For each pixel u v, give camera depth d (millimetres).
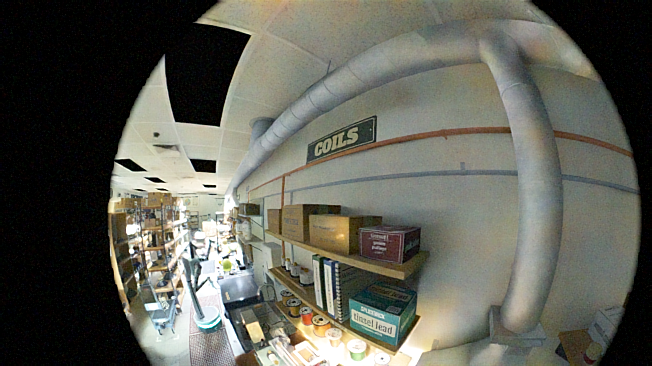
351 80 403
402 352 587
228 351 1023
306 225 571
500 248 389
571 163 213
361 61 339
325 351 547
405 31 354
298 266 783
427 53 260
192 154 1109
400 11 244
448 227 489
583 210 196
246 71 432
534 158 168
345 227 441
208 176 2324
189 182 2375
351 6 219
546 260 155
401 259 366
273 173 1325
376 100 628
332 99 495
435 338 502
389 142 543
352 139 699
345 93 463
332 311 491
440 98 463
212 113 630
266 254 1155
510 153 352
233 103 653
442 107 465
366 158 670
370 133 638
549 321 243
